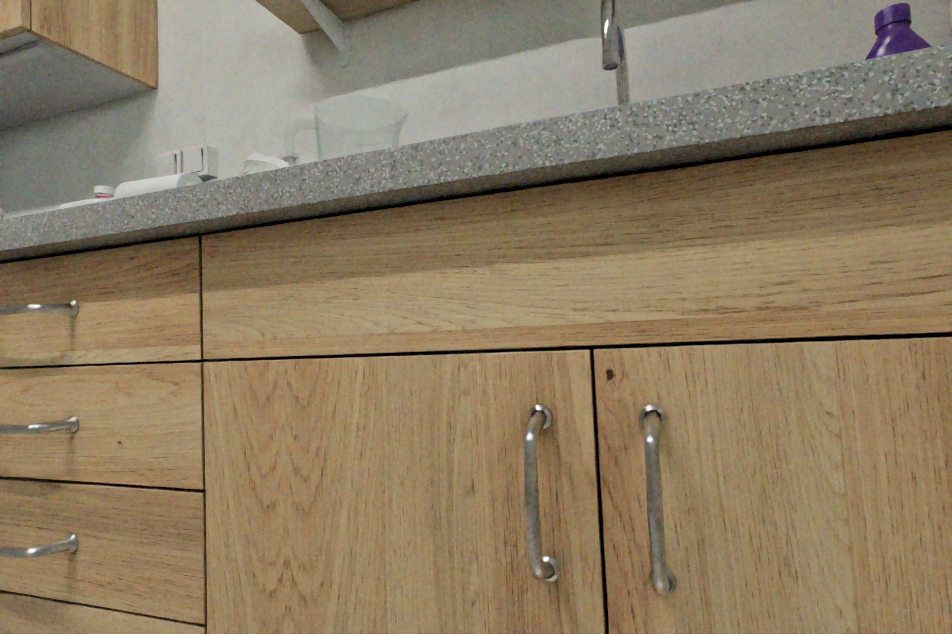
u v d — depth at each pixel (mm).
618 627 439
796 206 407
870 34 907
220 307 597
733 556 413
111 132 1532
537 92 1102
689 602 422
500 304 485
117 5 1379
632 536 438
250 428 576
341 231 546
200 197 560
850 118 363
